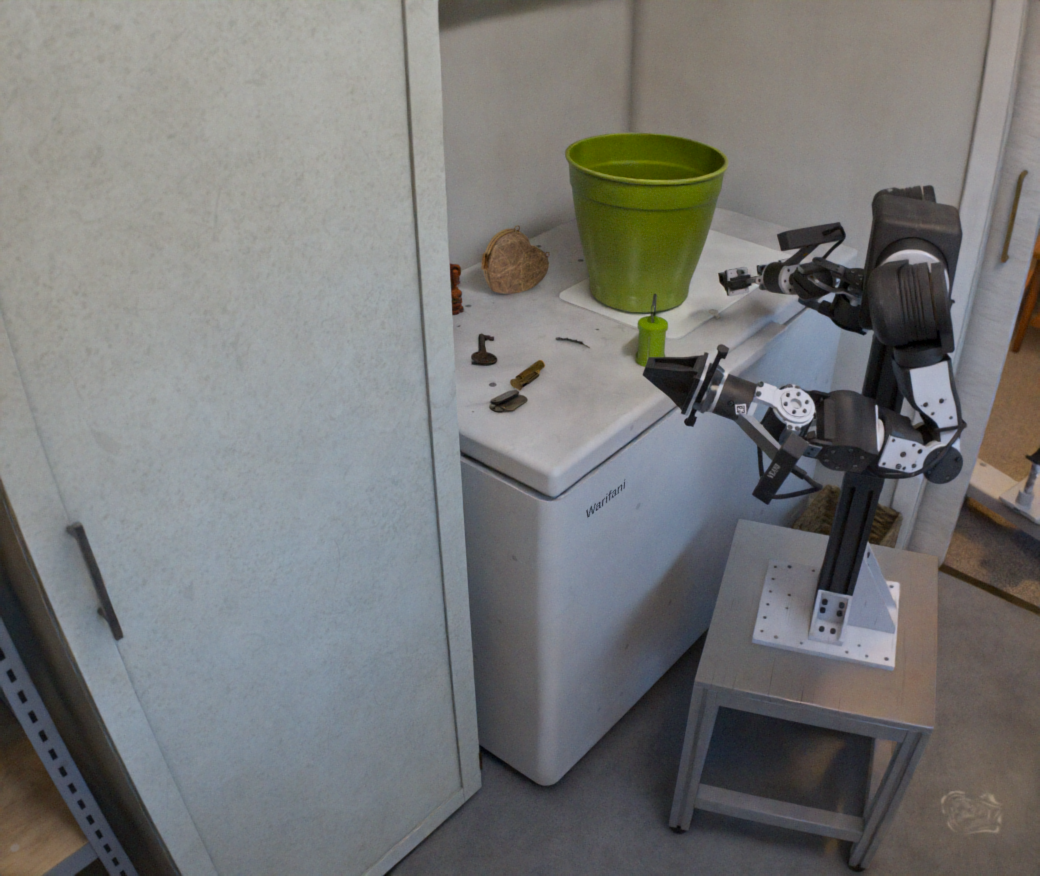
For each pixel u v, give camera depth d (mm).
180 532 1036
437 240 1176
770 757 1979
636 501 1671
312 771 1397
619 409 1548
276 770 1327
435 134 1102
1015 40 1680
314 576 1242
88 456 905
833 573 1604
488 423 1518
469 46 1875
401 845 1688
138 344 906
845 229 2153
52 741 1106
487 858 1791
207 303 953
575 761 1923
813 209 2185
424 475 1345
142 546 1000
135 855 1484
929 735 1468
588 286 1909
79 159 780
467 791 1808
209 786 1224
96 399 890
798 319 1957
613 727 2060
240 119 897
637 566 1780
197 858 1247
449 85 1877
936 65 1827
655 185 1608
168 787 1153
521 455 1451
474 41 1880
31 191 756
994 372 2102
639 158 1863
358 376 1169
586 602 1669
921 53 1835
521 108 2071
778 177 2206
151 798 1134
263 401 1064
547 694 1717
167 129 838
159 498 996
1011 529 2578
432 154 1112
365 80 997
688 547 1944
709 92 2217
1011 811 1816
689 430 1733
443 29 1802
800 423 1206
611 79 2279
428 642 1513
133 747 1081
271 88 909
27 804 1258
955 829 1794
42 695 1292
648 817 1865
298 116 949
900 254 1185
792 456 1142
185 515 1033
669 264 1726
